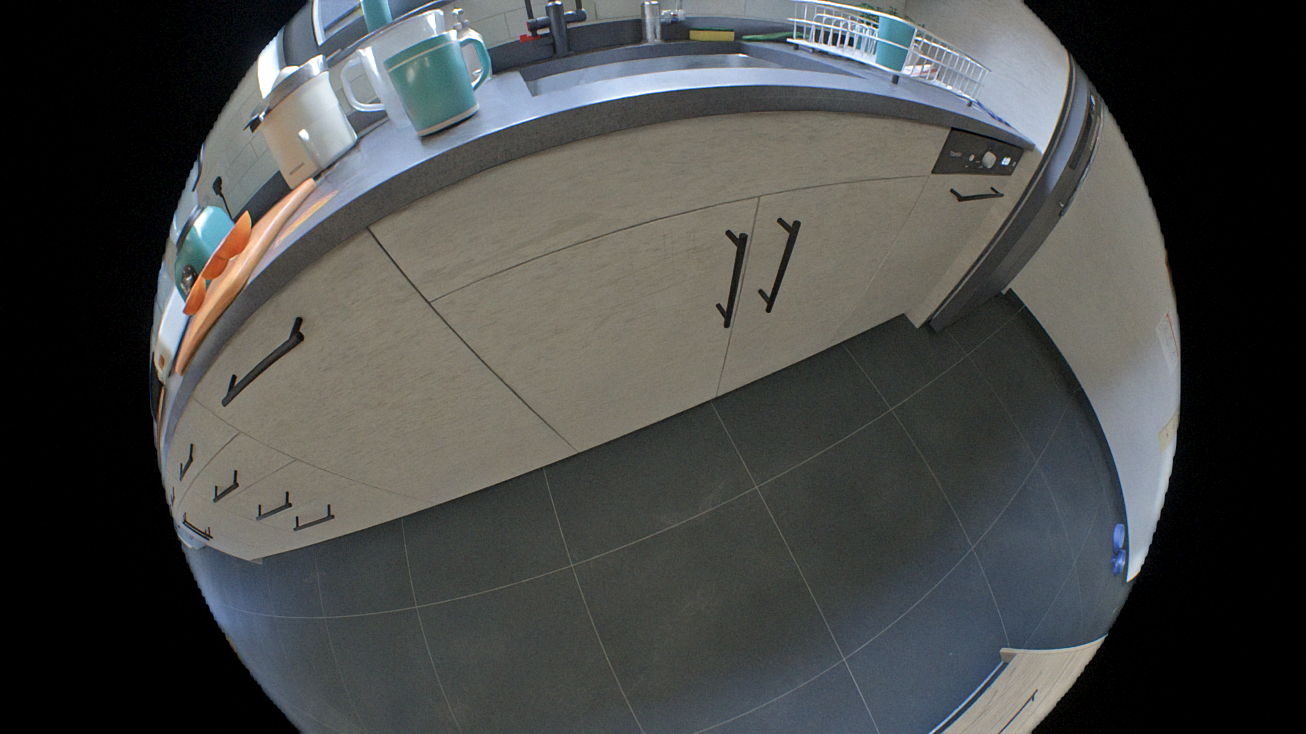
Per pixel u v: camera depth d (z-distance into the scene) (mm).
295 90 150
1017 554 667
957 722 337
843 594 730
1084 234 663
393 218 223
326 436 382
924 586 699
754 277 537
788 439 985
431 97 192
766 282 564
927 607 662
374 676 546
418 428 488
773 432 1000
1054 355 1054
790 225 457
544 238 322
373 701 480
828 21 557
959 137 381
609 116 222
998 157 460
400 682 560
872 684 568
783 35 540
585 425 755
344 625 628
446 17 324
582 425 749
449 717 525
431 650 648
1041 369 1042
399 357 352
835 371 1103
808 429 998
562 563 820
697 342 644
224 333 147
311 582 686
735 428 1014
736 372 865
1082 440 813
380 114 417
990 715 251
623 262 398
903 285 866
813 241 513
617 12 461
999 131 353
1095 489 666
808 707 564
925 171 445
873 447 949
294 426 325
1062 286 906
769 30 568
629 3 449
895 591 709
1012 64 303
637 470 959
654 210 350
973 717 304
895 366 1101
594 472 959
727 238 433
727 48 519
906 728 445
